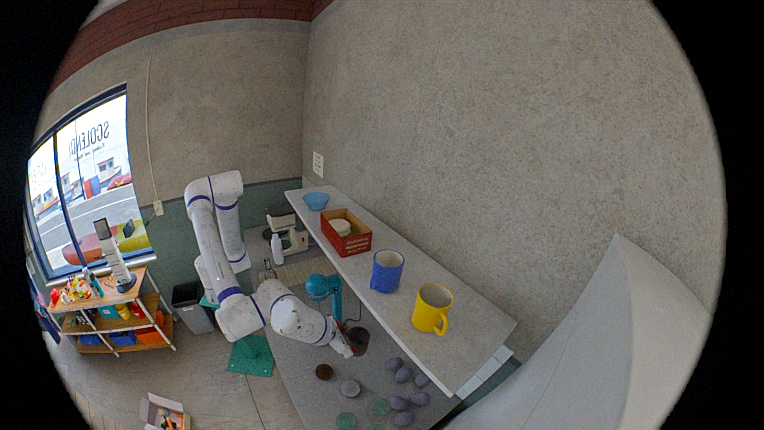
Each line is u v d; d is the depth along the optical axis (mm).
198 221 597
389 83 728
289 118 1576
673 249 112
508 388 328
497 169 479
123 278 882
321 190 1225
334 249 728
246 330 472
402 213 824
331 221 806
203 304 1036
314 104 1373
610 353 71
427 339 440
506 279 504
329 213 824
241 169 1524
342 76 996
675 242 108
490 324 476
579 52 211
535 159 390
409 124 698
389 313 506
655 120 114
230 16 868
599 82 204
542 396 139
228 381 1205
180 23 641
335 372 783
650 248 171
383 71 737
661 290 78
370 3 675
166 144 1050
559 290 375
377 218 968
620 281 124
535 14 246
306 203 948
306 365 791
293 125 1623
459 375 353
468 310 522
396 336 448
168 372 995
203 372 1179
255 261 1370
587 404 54
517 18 289
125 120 744
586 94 242
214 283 506
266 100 1400
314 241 1684
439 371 365
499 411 234
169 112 965
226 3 776
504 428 149
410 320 490
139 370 806
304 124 1611
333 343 590
